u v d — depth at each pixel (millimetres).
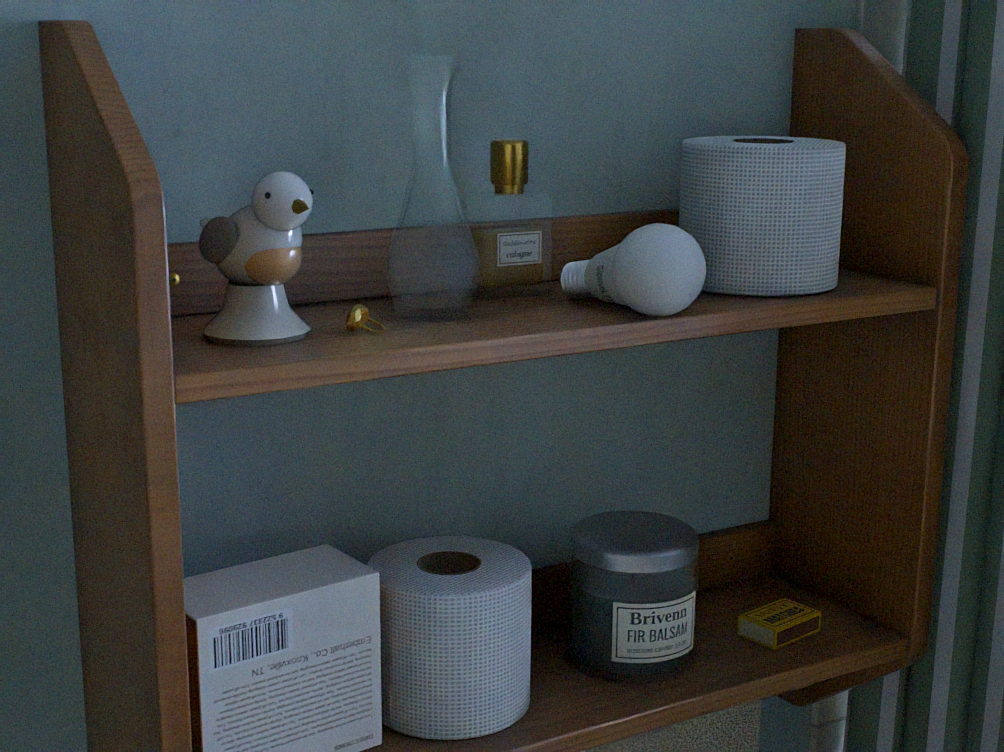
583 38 1022
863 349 1094
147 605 770
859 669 1066
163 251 723
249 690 847
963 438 1068
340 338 838
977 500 1070
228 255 812
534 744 921
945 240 1012
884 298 998
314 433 978
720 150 964
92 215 774
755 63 1106
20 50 829
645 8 1044
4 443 872
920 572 1072
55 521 898
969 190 1038
